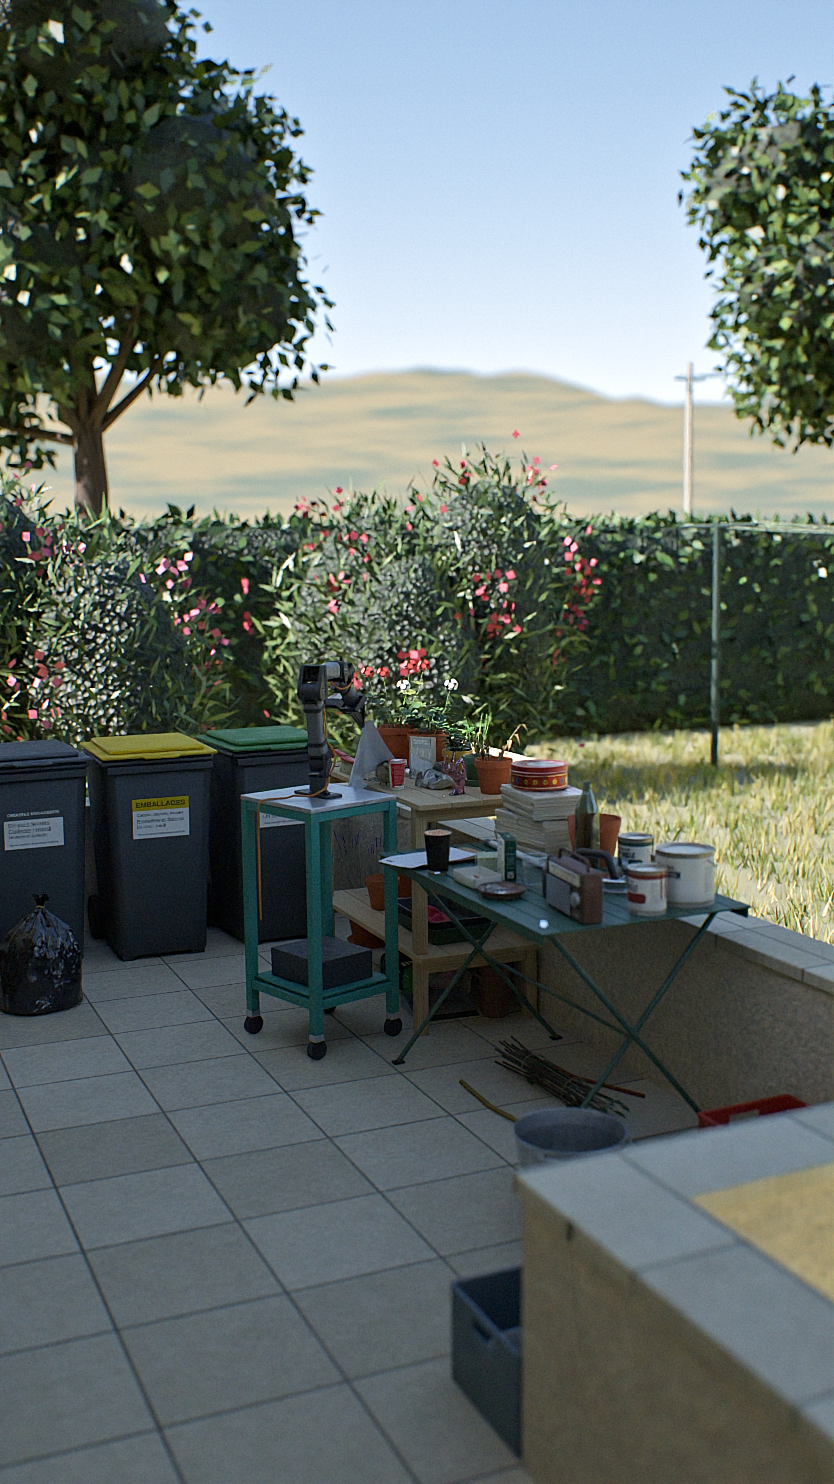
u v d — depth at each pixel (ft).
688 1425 6.894
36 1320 10.373
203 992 18.316
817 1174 8.452
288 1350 9.971
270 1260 11.276
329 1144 13.527
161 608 26.885
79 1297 10.706
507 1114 14.095
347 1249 11.450
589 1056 15.843
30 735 26.979
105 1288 10.841
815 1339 6.539
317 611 31.854
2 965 17.579
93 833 20.609
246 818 16.326
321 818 15.521
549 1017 17.036
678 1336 6.934
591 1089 13.919
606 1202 8.005
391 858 15.185
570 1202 8.011
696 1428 6.829
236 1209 12.175
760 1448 6.350
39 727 26.562
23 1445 8.871
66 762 18.920
